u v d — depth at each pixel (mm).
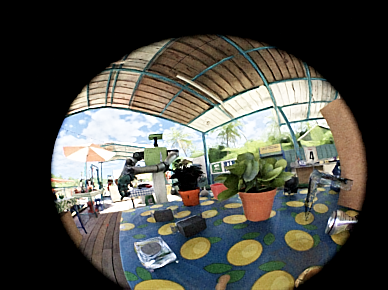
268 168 228
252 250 108
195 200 438
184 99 1473
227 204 409
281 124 2016
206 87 1166
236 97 1434
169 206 446
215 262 93
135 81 578
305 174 1153
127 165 567
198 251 126
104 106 670
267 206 199
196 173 475
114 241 502
